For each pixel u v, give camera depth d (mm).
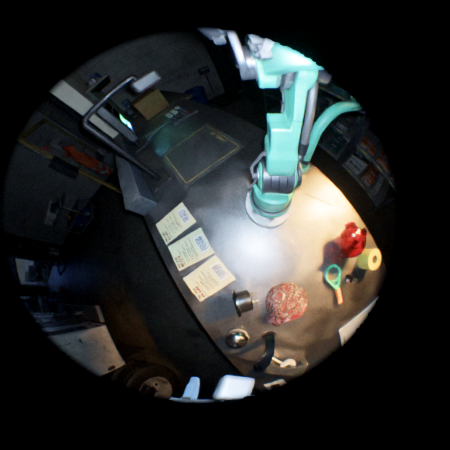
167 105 990
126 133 547
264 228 392
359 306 161
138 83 211
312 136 192
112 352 707
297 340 226
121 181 568
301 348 203
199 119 660
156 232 540
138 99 866
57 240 2832
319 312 236
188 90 1819
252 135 498
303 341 214
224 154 518
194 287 419
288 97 83
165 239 513
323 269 279
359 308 157
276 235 371
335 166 1039
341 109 104
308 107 101
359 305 162
